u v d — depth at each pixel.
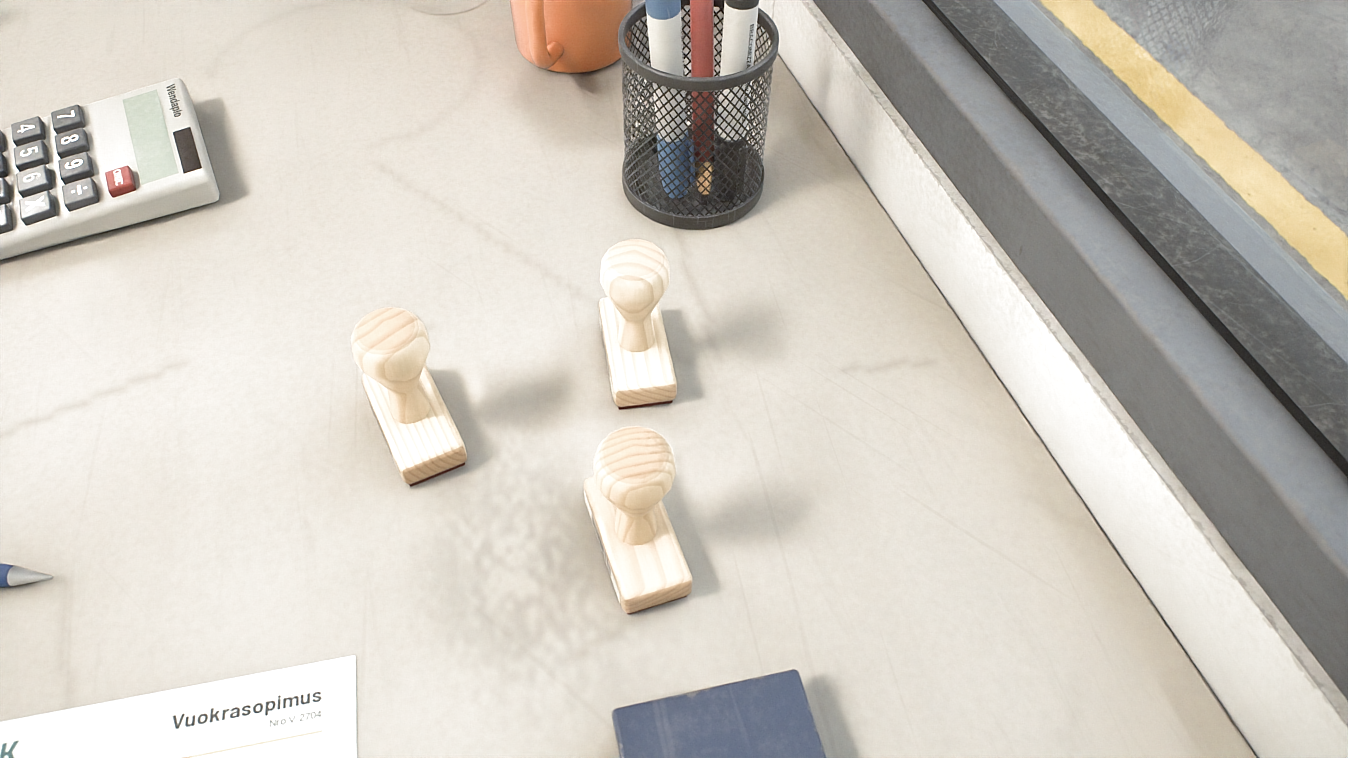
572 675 0.392
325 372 0.487
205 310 0.511
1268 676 0.364
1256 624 0.364
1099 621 0.410
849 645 0.402
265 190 0.571
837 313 0.518
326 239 0.546
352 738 0.374
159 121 0.576
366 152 0.594
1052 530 0.438
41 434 0.460
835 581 0.420
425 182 0.578
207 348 0.495
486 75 0.646
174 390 0.478
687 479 0.451
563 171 0.586
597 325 0.510
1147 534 0.412
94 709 0.379
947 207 0.507
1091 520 0.441
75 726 0.375
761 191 0.571
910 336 0.509
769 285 0.530
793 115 0.625
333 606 0.409
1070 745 0.378
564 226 0.556
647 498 0.371
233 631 0.401
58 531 0.428
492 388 0.482
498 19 0.688
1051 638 0.405
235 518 0.434
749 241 0.551
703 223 0.552
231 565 0.420
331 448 0.458
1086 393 0.430
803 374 0.491
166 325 0.504
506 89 0.637
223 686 0.386
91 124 0.578
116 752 0.369
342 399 0.476
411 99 0.628
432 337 0.502
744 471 0.454
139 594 0.411
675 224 0.554
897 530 0.436
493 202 0.568
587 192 0.575
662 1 0.458
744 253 0.545
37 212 0.526
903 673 0.395
